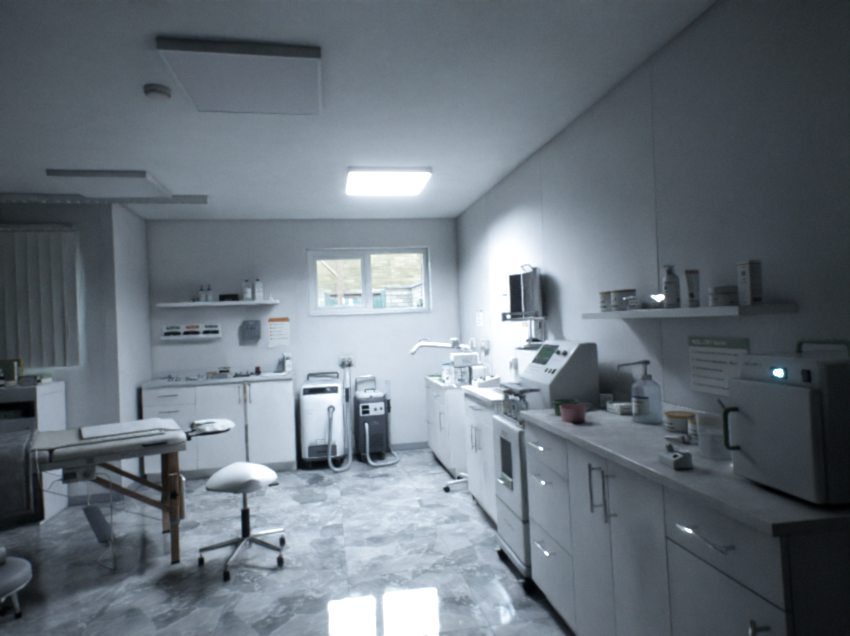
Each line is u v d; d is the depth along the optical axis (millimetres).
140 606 2731
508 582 2789
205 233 5409
